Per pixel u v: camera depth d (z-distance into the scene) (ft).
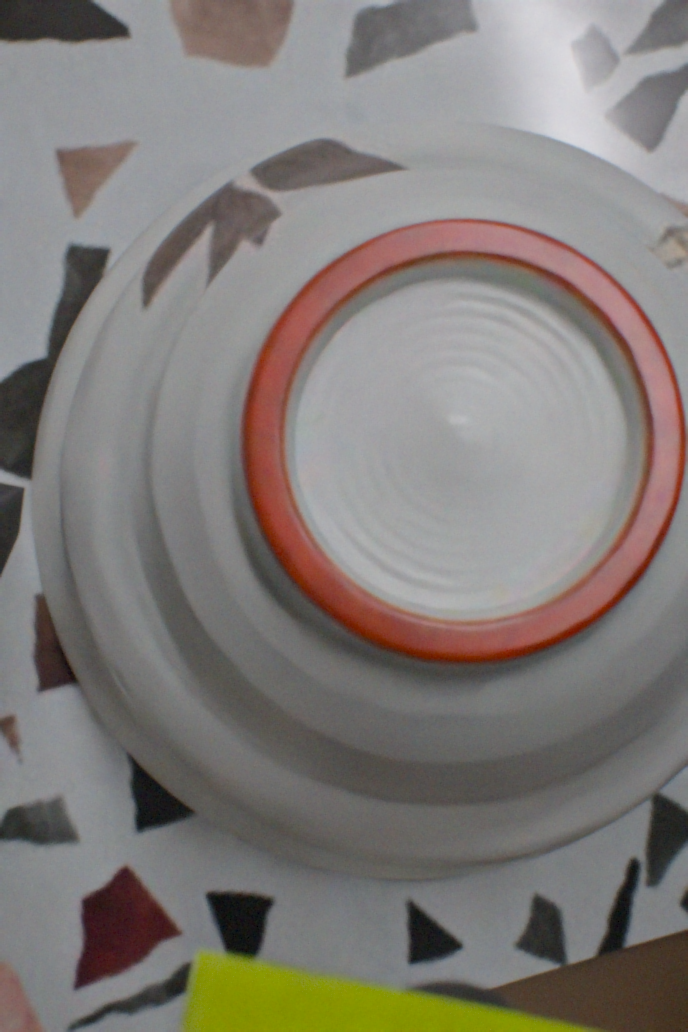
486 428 0.316
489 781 0.357
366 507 0.315
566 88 0.480
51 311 0.469
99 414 0.374
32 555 0.461
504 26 0.482
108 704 0.437
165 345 0.363
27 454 0.464
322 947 0.451
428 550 0.315
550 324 0.320
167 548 0.344
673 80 0.481
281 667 0.333
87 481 0.375
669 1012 0.455
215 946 0.450
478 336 0.319
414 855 0.389
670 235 0.384
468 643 0.305
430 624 0.305
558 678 0.329
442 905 0.453
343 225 0.337
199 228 0.377
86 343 0.433
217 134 0.476
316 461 0.316
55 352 0.468
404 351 0.318
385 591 0.314
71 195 0.473
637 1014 0.455
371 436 0.316
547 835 0.390
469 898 0.453
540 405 0.318
